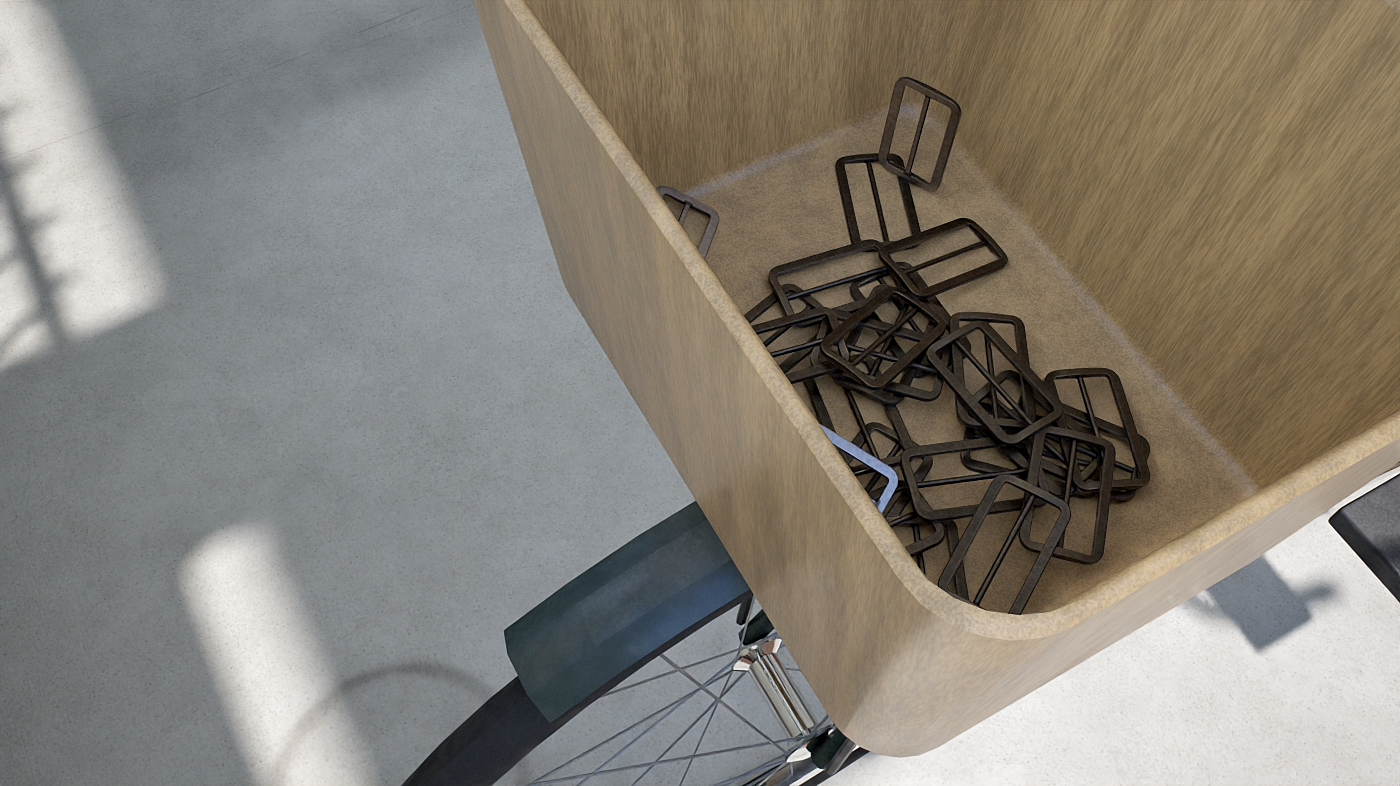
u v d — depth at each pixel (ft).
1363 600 4.424
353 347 4.873
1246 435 1.765
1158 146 1.715
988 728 4.156
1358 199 1.470
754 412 1.175
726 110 1.948
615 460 4.643
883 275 1.958
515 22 1.323
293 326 4.917
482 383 4.802
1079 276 1.953
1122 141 1.771
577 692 2.000
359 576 4.382
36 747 4.051
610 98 1.808
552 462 4.633
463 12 5.847
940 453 1.761
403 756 4.064
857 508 1.022
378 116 5.499
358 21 5.800
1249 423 1.752
